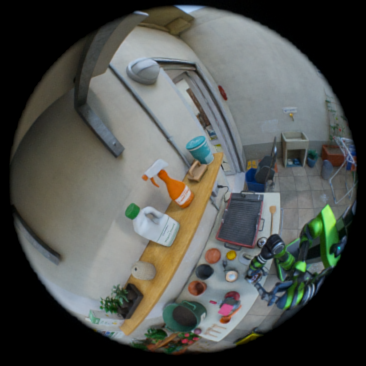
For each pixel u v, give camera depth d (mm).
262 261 279
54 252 101
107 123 298
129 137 372
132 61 277
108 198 314
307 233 269
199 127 757
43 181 125
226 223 721
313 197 796
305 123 804
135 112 380
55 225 145
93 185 275
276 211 599
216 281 508
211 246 736
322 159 798
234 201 806
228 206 797
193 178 500
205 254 694
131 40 211
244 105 1336
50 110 96
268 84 806
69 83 77
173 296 493
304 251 213
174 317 294
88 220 249
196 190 480
